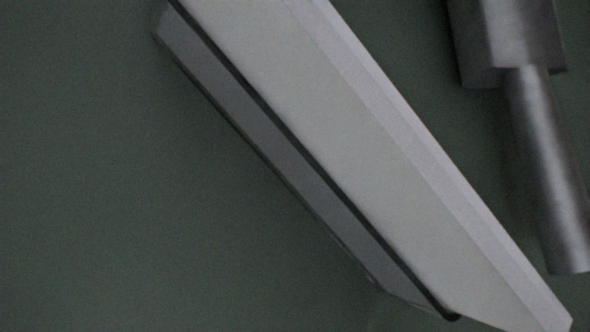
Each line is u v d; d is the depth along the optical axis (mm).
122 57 112
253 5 75
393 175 84
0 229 95
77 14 109
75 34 108
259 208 124
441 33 169
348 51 74
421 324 145
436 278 106
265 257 123
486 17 177
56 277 99
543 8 170
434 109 162
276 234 125
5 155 98
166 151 114
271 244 124
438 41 168
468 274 92
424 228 91
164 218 112
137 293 106
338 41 73
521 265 86
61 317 98
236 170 123
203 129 120
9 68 100
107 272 104
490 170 171
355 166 93
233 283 118
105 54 111
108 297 103
